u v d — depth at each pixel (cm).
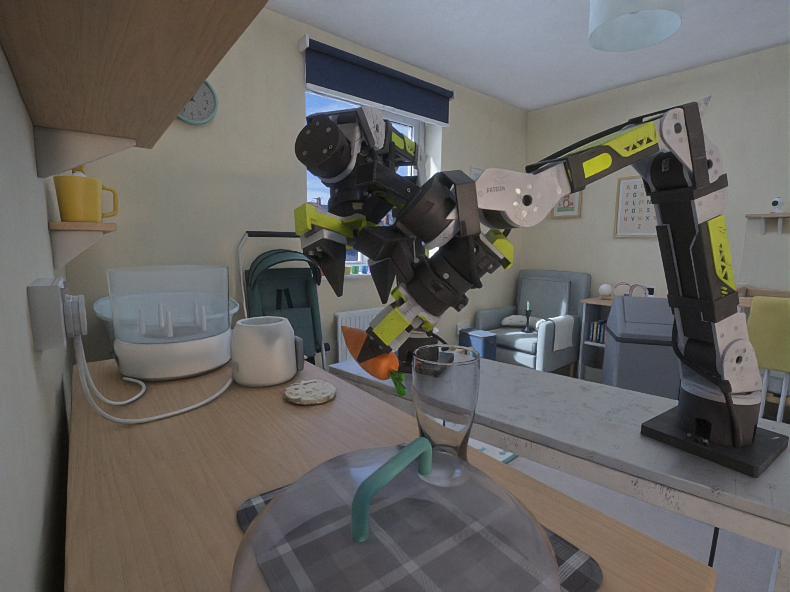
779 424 60.4
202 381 80.7
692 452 51.9
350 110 48.1
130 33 41.3
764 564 135.9
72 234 99.6
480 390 75.1
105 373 84.5
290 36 206.3
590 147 42.5
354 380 84.2
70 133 77.9
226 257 198.8
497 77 278.1
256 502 42.7
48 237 89.4
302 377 84.1
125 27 40.1
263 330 77.1
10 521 27.6
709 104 249.3
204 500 43.3
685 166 44.3
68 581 32.1
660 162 48.1
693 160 43.9
